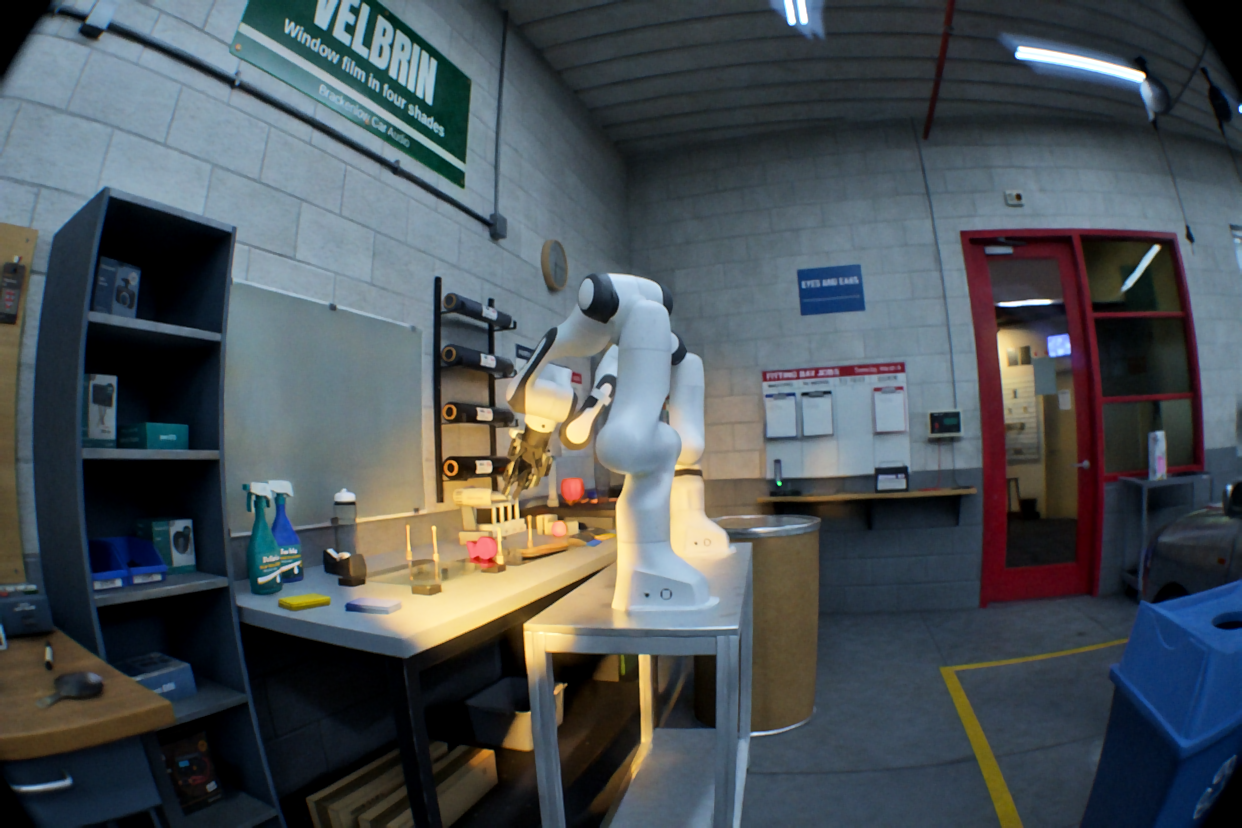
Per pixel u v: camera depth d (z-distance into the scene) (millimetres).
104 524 1099
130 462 1198
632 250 5336
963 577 4180
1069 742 1795
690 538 2076
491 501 2451
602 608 1369
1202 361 3266
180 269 1248
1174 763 555
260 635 1252
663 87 4185
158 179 1244
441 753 1795
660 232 5237
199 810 1006
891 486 4220
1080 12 2329
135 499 1205
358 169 2091
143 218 985
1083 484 3883
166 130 1235
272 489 1550
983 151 4112
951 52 3310
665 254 5215
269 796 1132
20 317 842
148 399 1262
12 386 830
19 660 553
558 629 1226
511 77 3271
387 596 1455
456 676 2570
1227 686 516
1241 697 482
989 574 4191
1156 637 811
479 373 2939
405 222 2391
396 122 2285
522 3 3096
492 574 1785
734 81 4076
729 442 4967
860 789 1931
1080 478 3896
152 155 1206
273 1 1511
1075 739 1799
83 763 460
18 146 717
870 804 1806
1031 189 3953
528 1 3081
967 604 4153
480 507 2724
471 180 2883
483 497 2436
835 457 4612
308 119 1783
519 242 3368
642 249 5300
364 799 1413
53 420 846
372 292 2203
